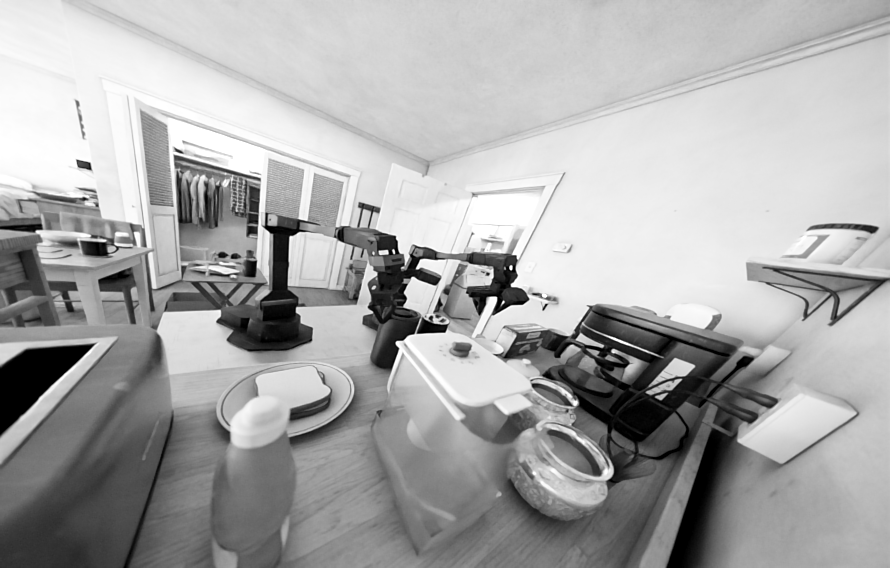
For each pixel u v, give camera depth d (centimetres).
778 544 19.8
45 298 69.4
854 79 85.7
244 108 213.6
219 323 67.8
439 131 226.6
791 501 22.4
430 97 176.9
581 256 157.1
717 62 106.7
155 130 185.9
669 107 126.3
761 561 19.8
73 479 11.8
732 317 104.4
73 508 11.7
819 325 61.9
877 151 81.5
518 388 22.0
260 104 217.3
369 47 141.3
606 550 25.8
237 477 13.9
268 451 14.6
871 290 50.0
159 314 178.8
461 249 505.1
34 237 63.3
